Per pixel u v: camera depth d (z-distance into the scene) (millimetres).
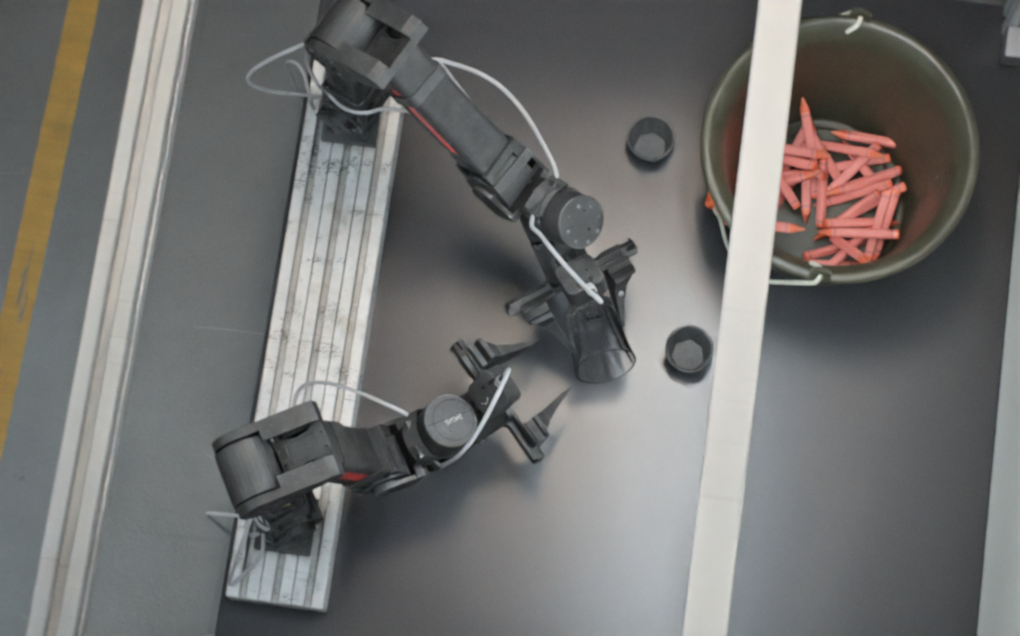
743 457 1867
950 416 2806
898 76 2719
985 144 2884
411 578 2778
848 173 2843
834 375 2821
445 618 2766
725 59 2917
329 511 2758
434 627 2764
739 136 2790
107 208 1944
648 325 2841
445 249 2870
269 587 2739
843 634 2750
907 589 2760
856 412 2810
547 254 2653
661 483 2796
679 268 2857
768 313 2841
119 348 1917
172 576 3556
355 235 2835
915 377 2818
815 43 2697
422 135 2904
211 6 3767
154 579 3556
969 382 2815
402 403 2827
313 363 2807
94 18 3768
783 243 2855
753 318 1893
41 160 3715
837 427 2807
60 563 1886
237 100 3730
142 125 1970
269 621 2770
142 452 3602
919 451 2798
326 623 2768
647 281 2854
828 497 2788
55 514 1886
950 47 2914
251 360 3631
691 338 2831
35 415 3619
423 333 2846
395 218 2881
